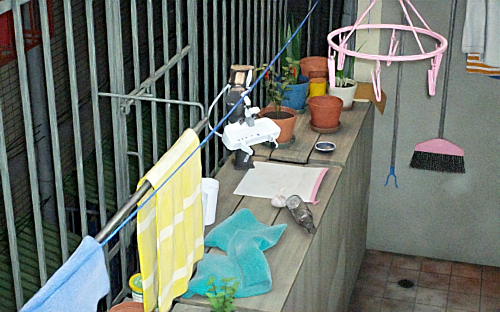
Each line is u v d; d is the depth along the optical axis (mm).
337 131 3752
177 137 8137
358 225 4319
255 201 3134
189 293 2569
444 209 4562
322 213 3054
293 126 3581
